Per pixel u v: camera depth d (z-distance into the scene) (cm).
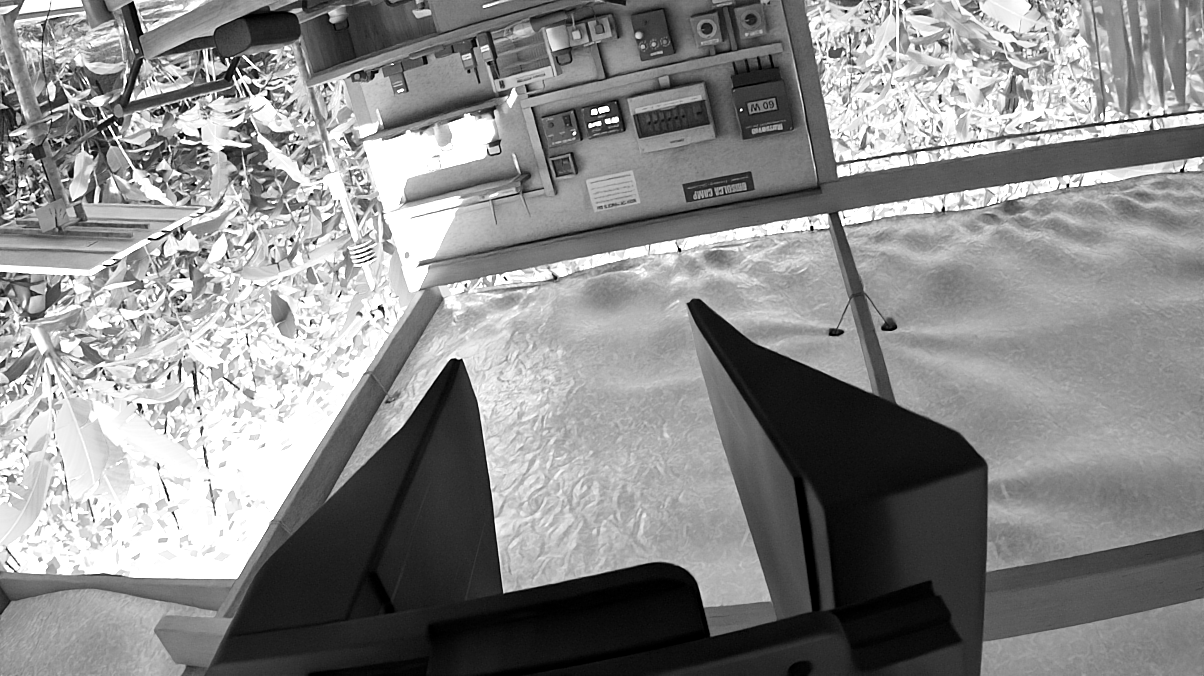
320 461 275.1
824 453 9.4
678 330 294.8
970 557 8.7
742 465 13.2
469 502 13.9
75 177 568.1
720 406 14.0
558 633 7.8
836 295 297.4
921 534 8.6
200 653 191.1
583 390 274.3
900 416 9.6
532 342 320.7
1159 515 158.7
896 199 319.0
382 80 336.3
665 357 285.8
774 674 6.9
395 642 8.1
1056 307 240.2
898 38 552.3
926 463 8.6
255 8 124.4
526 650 7.7
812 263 321.5
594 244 353.3
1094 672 135.4
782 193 325.9
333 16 296.3
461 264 369.4
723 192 330.5
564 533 213.5
